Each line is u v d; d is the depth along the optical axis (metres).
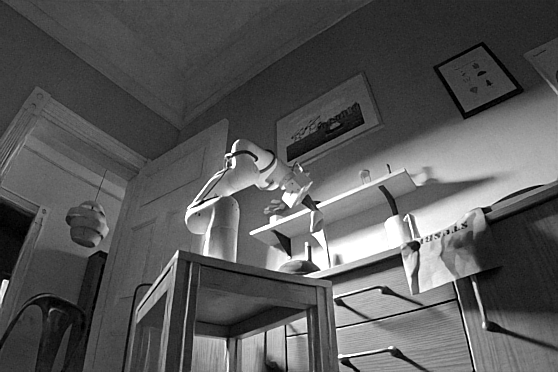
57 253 3.304
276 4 2.612
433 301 0.634
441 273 0.621
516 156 1.049
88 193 3.958
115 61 2.834
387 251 0.754
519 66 1.188
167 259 1.771
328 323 0.557
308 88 2.150
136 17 2.651
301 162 1.804
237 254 1.801
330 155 1.710
